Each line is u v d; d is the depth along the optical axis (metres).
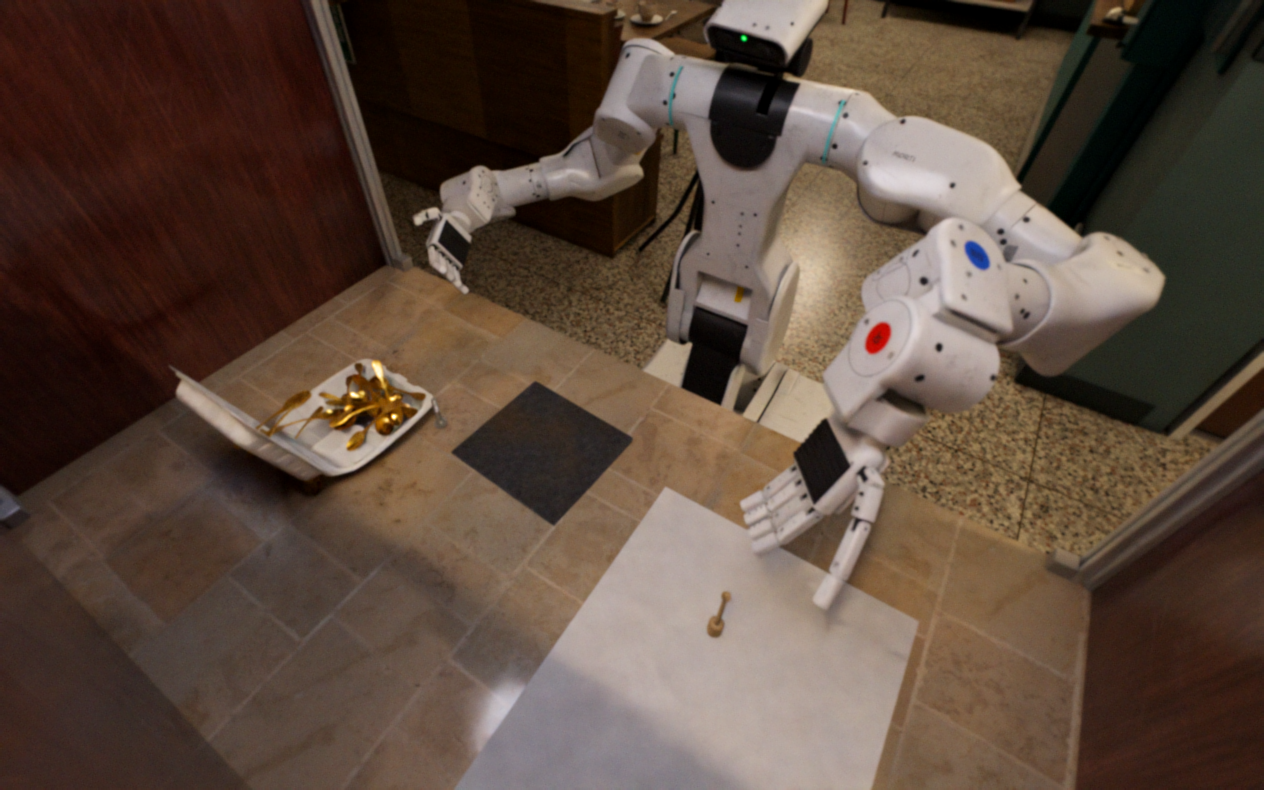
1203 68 1.686
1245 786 0.463
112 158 0.846
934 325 0.479
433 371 1.113
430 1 2.240
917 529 0.887
